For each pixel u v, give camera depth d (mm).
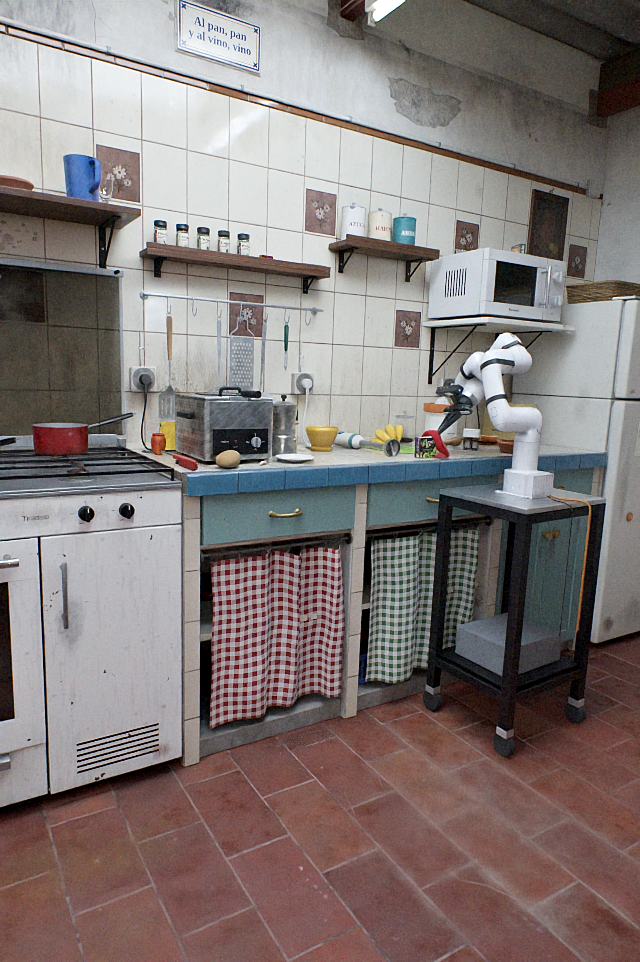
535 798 1803
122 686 1723
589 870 1544
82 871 1485
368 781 1852
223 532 1812
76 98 1959
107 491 1616
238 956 1284
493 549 2427
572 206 3167
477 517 2472
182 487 1747
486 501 1973
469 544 2363
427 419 2738
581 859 1578
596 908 1432
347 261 2494
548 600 2637
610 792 1843
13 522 1517
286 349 2392
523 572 1891
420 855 1573
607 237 3256
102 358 2123
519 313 2585
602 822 1714
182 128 2136
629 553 2801
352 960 1284
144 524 1685
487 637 2109
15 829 1611
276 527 1900
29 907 1381
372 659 2250
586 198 3209
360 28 2406
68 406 2092
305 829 1648
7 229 1921
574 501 2001
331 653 2095
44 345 2025
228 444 1904
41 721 1624
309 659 2126
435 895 1453
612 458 2664
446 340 2884
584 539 2697
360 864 1537
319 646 2126
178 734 1835
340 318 2576
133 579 1690
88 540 1612
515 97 2861
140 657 1736
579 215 3202
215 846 1578
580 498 2057
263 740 2039
